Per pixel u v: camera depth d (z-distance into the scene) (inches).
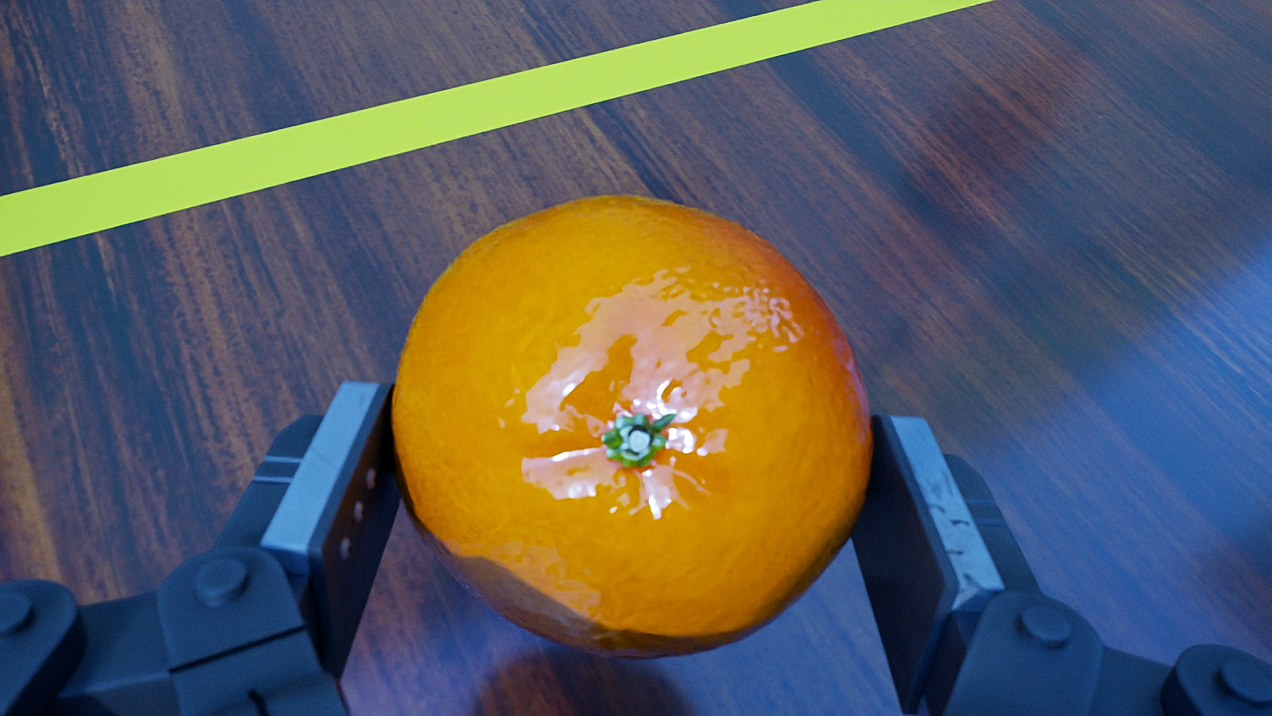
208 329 9.49
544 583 4.60
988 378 9.88
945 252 10.98
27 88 11.48
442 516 4.75
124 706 3.60
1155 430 9.63
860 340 10.06
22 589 3.65
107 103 11.43
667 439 4.34
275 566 3.86
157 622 3.81
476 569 4.78
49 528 8.08
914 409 9.56
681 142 11.81
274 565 3.86
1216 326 10.59
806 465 4.53
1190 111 13.04
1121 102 13.04
